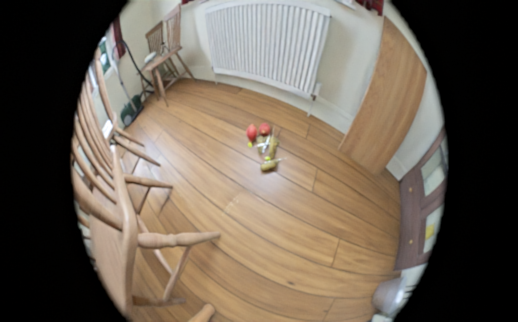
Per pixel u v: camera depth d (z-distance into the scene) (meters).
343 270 0.385
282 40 0.506
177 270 0.259
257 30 0.512
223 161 0.661
